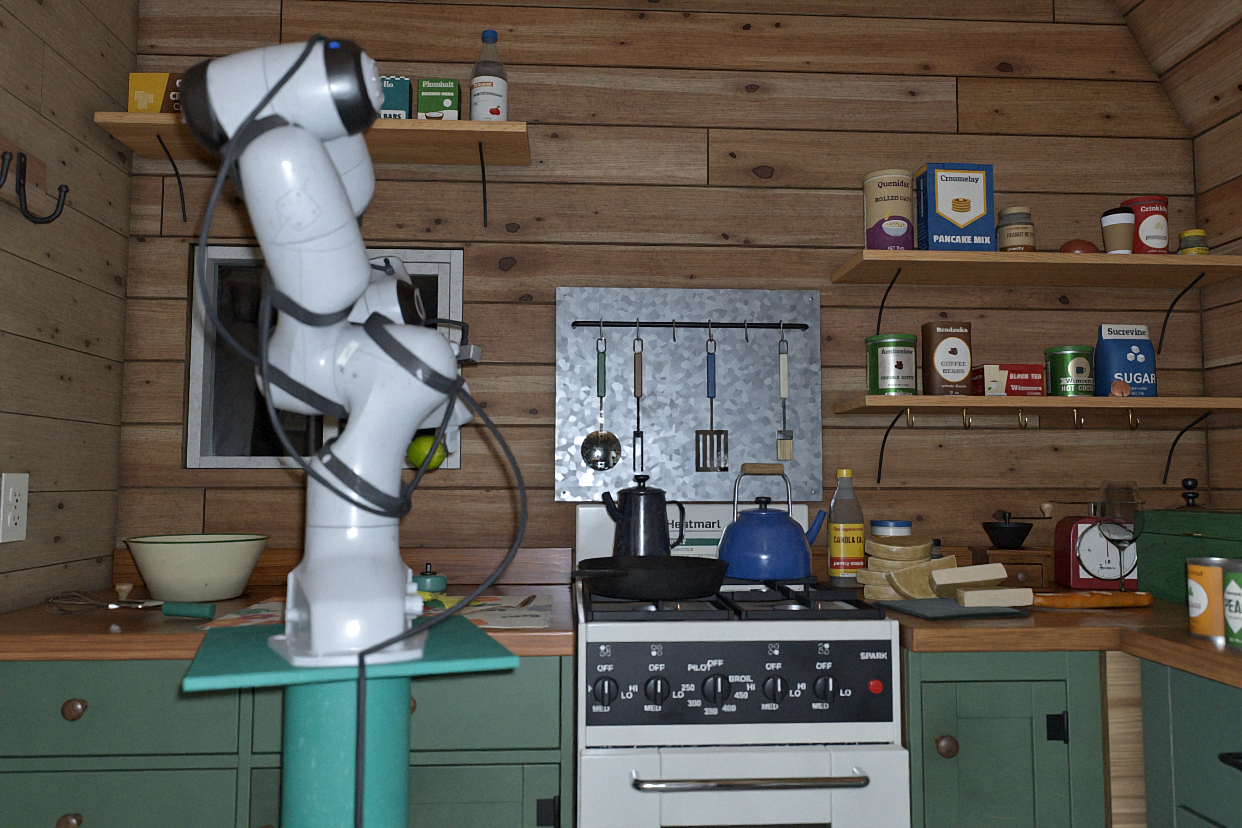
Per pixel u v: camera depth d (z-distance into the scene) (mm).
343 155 1142
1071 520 1970
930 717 1425
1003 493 2091
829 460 2074
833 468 2073
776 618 1462
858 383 2090
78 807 1343
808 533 1880
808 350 2076
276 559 1967
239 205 2039
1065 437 2109
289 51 996
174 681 1364
